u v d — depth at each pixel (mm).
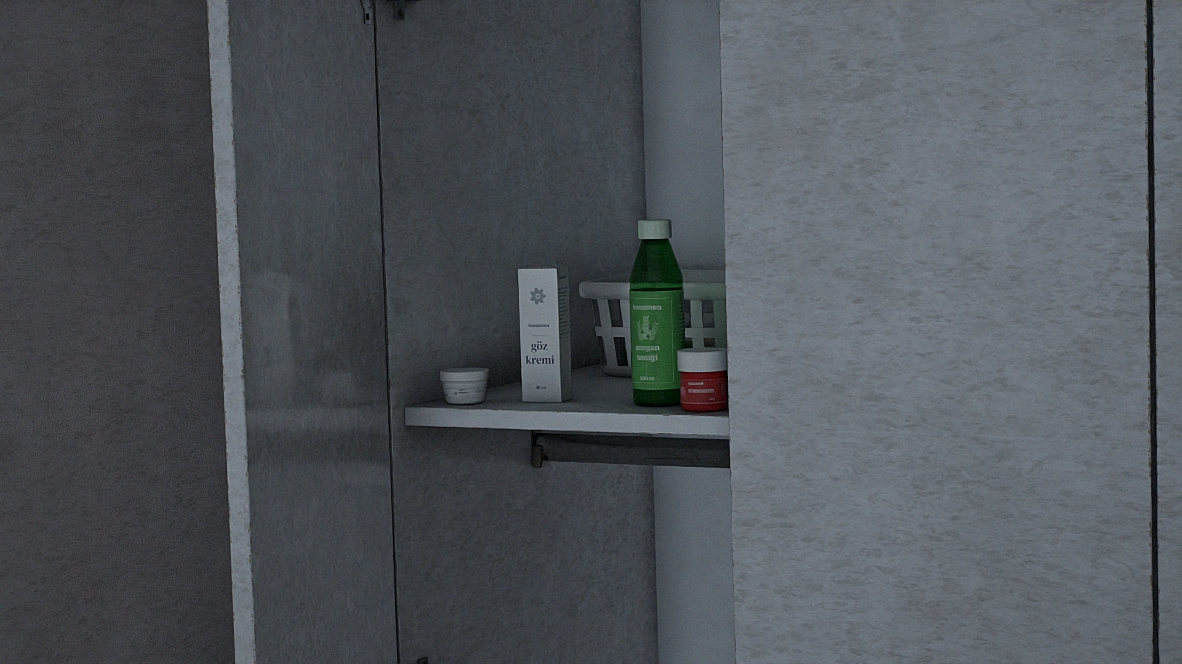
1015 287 1915
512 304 2428
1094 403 1895
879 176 1959
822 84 1975
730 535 2699
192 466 2056
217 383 2087
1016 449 1927
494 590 2401
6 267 1838
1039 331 1910
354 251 2121
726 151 2020
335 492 2063
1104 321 1885
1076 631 1918
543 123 2484
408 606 2250
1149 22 1857
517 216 2436
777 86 1993
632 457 2420
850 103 1965
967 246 1931
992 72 1908
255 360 1877
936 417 1956
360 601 2127
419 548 2267
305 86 1999
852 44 1960
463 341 2338
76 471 1916
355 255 2123
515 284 2433
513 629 2438
